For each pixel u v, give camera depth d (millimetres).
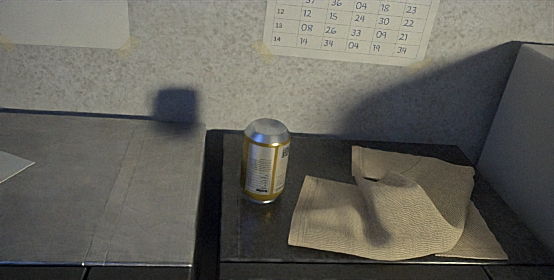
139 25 771
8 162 660
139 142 750
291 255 587
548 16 830
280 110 872
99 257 522
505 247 646
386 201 642
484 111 915
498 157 876
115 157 704
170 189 648
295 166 774
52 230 552
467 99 898
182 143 762
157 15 766
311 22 794
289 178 741
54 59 786
